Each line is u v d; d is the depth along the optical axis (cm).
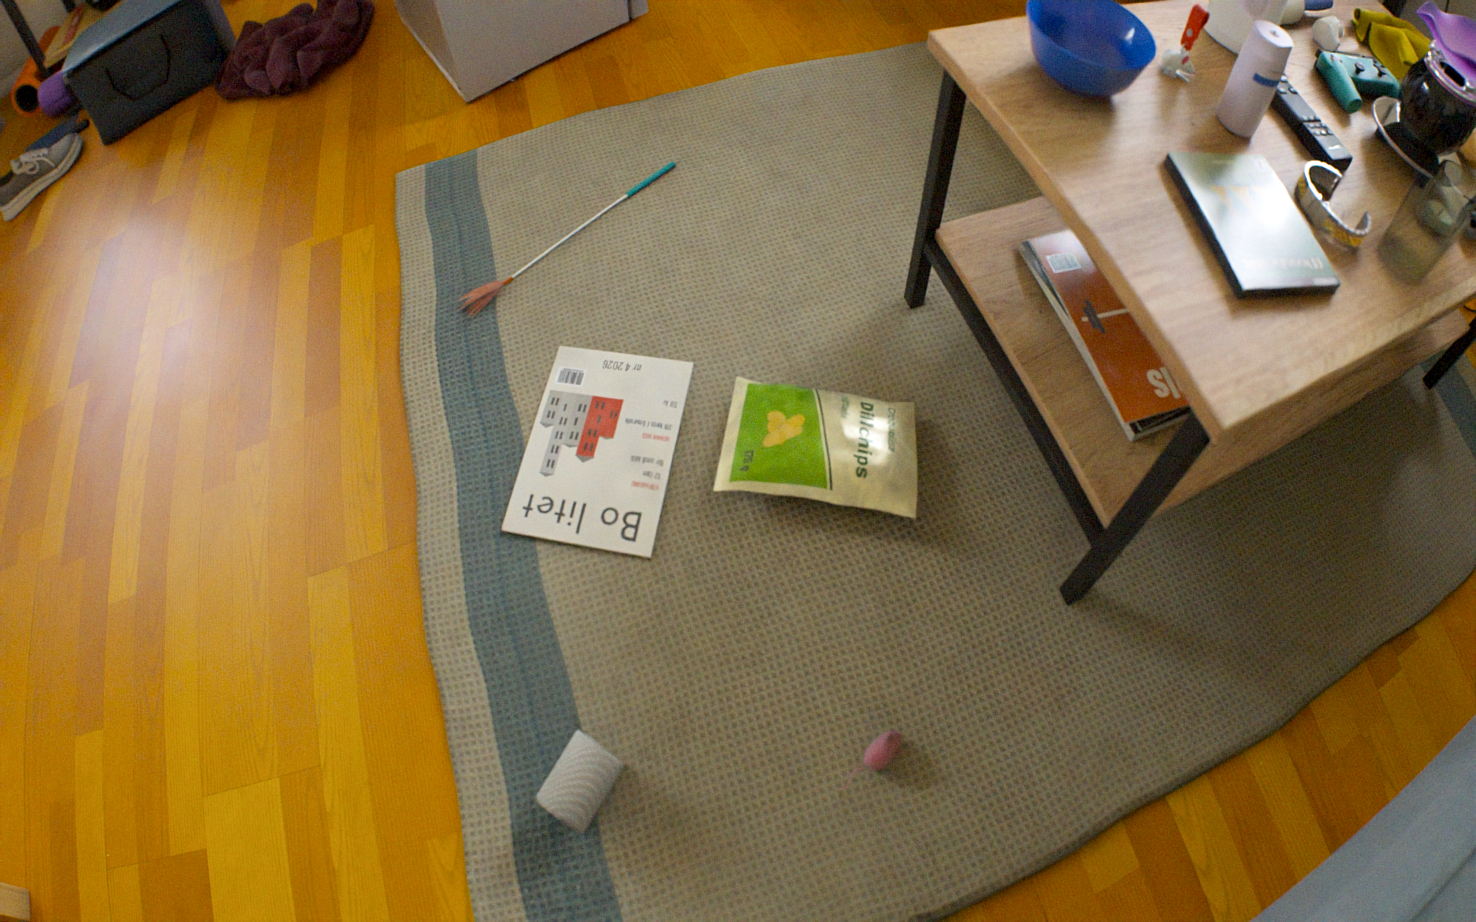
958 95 84.6
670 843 80.3
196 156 144.4
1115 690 86.9
